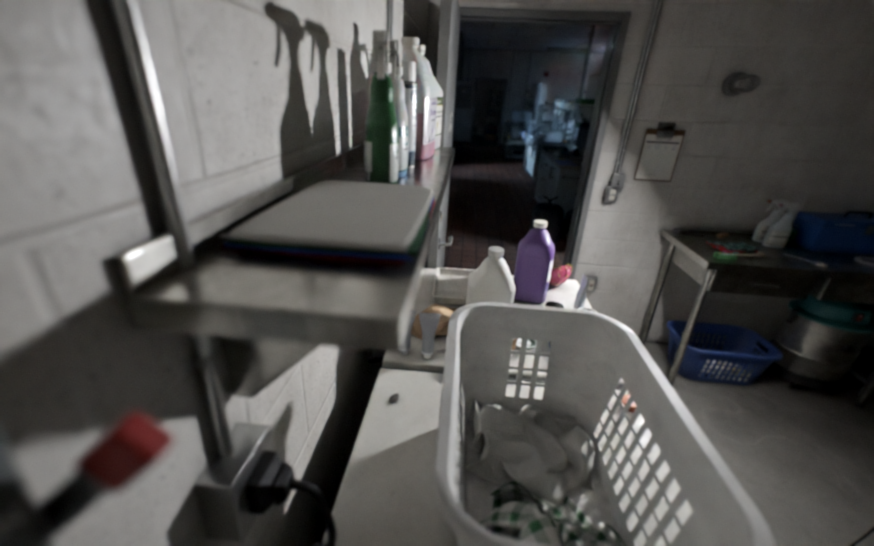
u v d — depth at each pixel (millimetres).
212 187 483
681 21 2320
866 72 2353
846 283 2253
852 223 2408
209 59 461
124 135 357
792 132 2496
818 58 2342
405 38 1027
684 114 2504
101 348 351
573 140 7571
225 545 586
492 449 885
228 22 491
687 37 2347
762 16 2284
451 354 762
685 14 2306
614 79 2451
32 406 301
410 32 1824
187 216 444
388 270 443
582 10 2338
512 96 13545
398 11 1514
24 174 283
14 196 278
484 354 973
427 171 987
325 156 861
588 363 942
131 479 214
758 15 2284
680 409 654
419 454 879
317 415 949
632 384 794
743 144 2543
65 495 226
